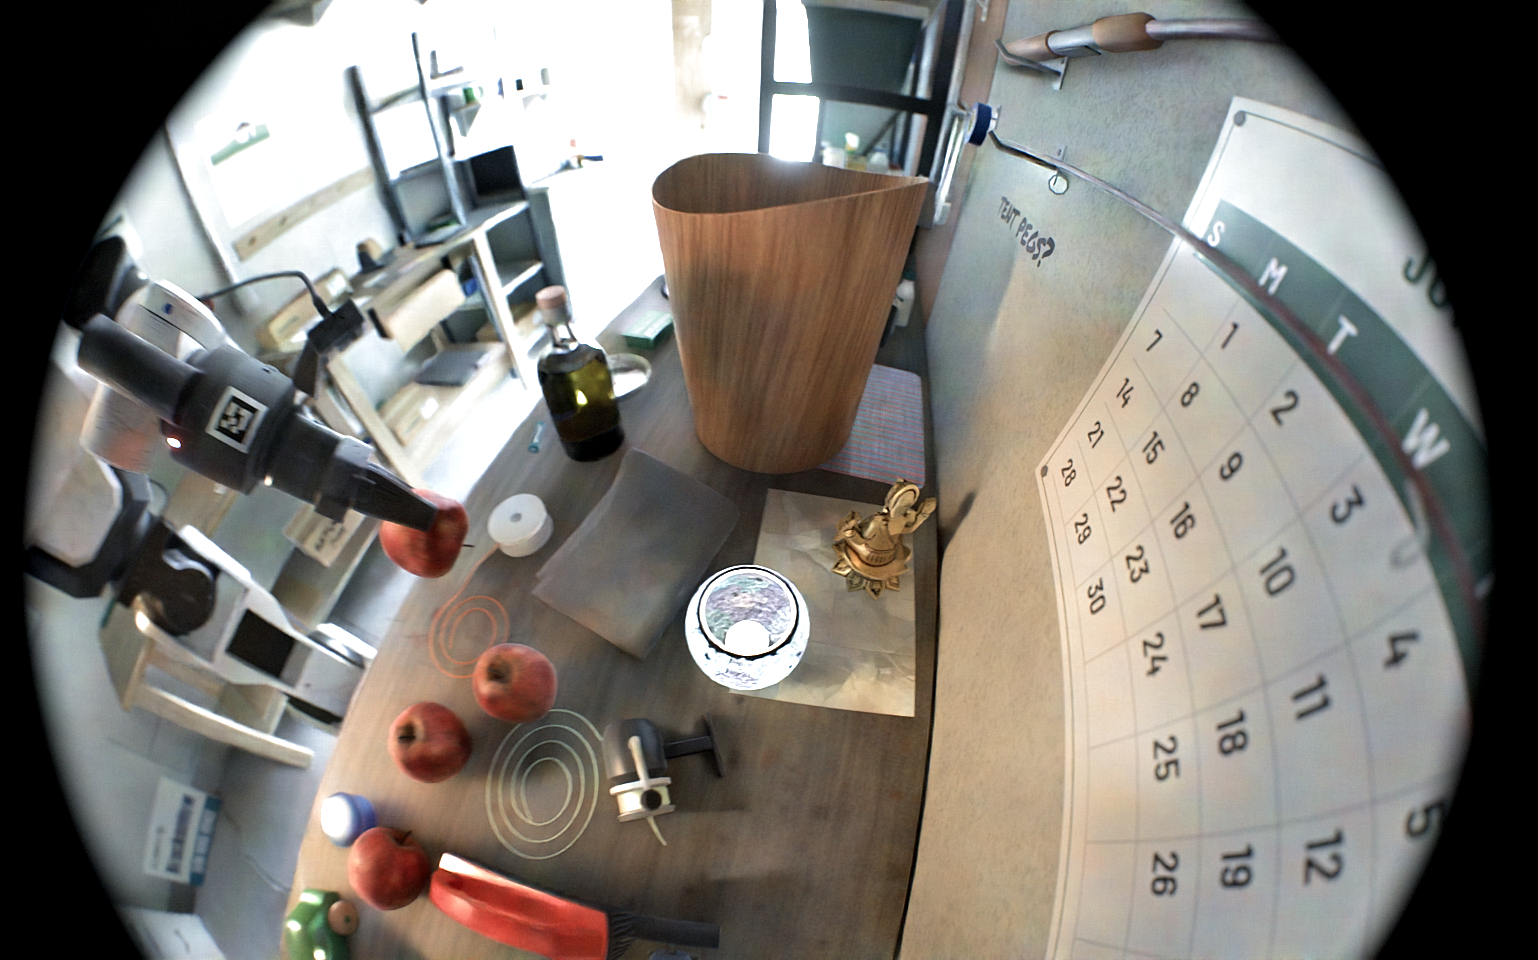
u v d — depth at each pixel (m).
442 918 0.243
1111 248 0.176
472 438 1.822
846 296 0.318
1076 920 0.116
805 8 0.579
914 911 0.267
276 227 0.730
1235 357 0.095
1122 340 0.171
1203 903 0.066
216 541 0.881
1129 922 0.091
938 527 0.494
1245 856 0.060
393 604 1.344
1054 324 0.255
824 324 0.338
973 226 0.472
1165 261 0.128
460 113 1.243
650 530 0.439
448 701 0.351
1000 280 0.369
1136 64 0.098
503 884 0.229
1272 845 0.053
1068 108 0.190
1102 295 0.191
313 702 0.517
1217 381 0.107
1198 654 0.107
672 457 0.524
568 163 1.795
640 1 1.771
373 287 1.028
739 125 3.157
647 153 3.026
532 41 1.302
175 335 0.096
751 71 2.650
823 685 0.381
